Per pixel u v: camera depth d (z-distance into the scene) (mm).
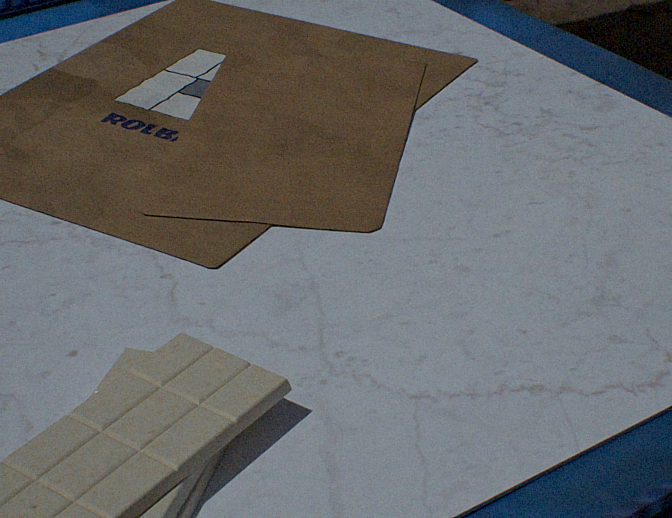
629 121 815
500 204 737
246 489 551
